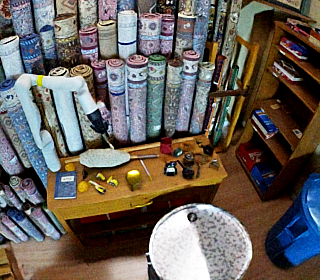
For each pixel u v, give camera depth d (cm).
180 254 123.9
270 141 223.2
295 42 167.7
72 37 126.6
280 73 187.9
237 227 137.0
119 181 152.2
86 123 152.1
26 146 148.9
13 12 112.4
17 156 163.0
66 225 155.1
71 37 126.0
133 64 132.2
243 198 248.5
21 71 131.0
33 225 179.1
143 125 169.7
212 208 146.0
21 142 147.2
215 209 145.6
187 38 148.4
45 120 139.5
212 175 159.6
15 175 164.6
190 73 150.7
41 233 193.9
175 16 169.0
